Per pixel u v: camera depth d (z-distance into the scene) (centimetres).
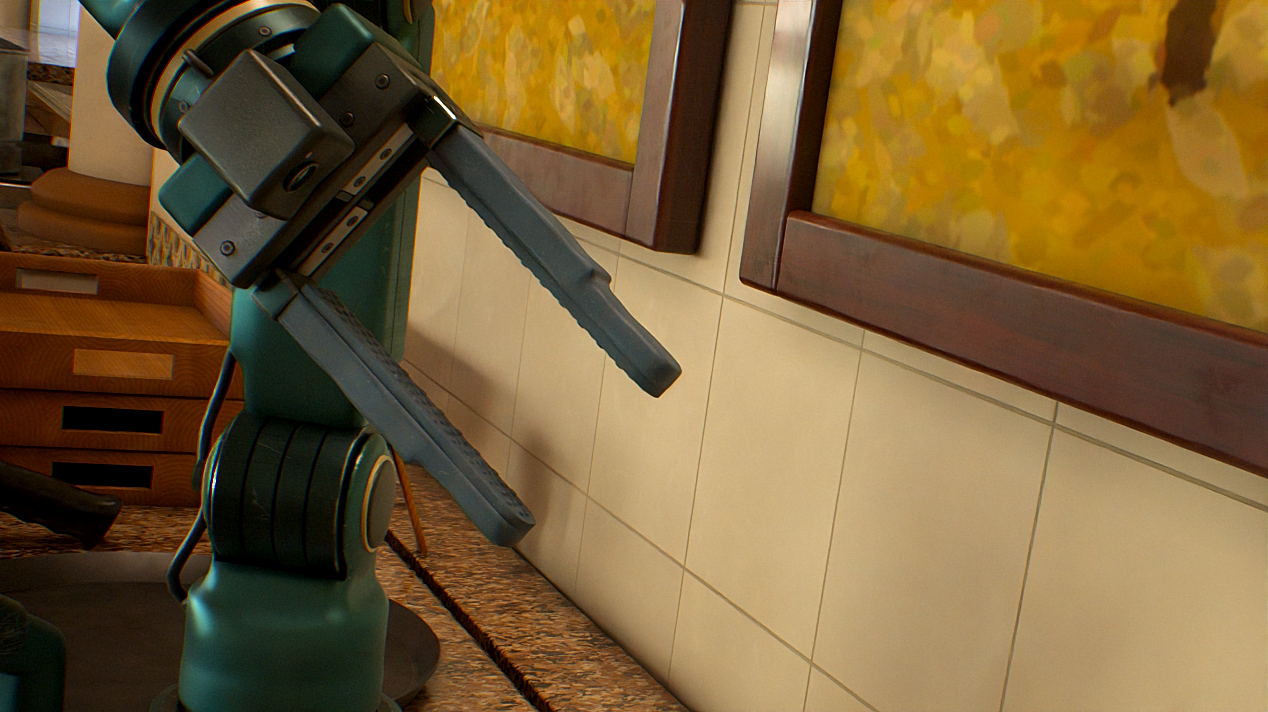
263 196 47.3
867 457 101.8
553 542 146.4
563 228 50.1
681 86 118.9
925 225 93.1
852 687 102.3
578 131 138.8
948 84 91.7
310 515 73.5
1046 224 83.6
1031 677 87.0
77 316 171.2
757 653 113.0
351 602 76.1
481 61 161.3
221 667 74.2
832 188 102.2
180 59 49.0
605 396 137.5
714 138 121.7
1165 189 76.1
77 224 288.7
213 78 48.7
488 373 163.0
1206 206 73.8
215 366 147.8
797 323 109.9
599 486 137.9
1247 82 71.8
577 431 142.5
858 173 99.6
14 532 135.1
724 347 119.0
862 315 95.1
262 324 73.5
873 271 94.2
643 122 122.8
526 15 150.8
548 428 148.4
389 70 49.1
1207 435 70.6
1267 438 67.6
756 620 113.3
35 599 119.9
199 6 49.1
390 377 49.7
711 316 121.0
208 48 48.8
